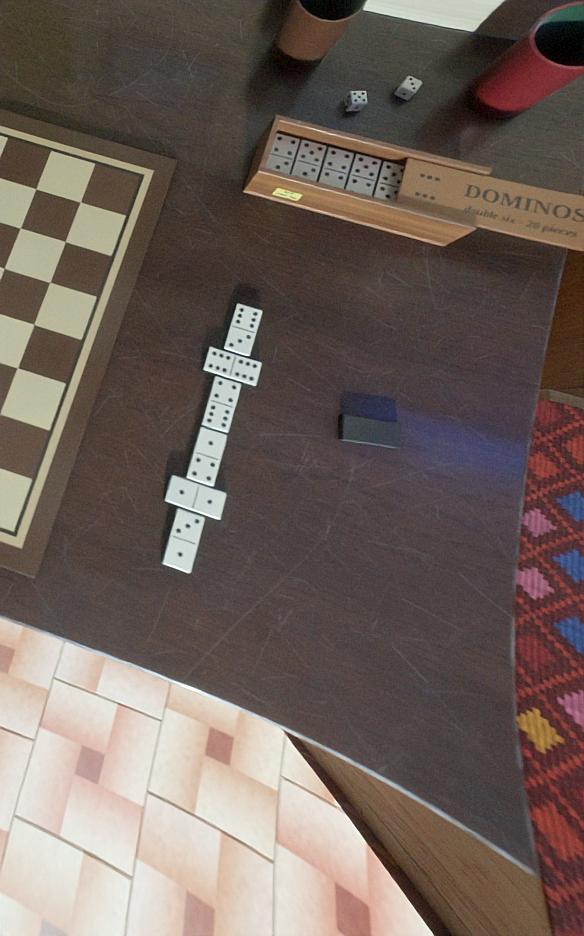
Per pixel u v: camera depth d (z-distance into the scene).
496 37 0.719
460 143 0.688
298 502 0.596
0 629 1.244
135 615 0.572
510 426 0.614
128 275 0.645
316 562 0.584
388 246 0.659
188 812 1.181
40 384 0.617
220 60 0.715
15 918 1.152
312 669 0.563
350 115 0.697
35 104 0.701
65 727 1.206
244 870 1.166
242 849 1.171
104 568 0.582
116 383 0.623
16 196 0.668
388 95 0.703
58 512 0.593
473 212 0.619
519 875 0.643
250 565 0.583
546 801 0.616
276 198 0.666
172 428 0.613
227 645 0.567
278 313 0.641
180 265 0.654
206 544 0.587
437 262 0.655
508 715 0.560
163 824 1.175
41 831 1.173
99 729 1.205
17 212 0.663
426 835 0.733
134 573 0.581
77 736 1.202
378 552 0.586
